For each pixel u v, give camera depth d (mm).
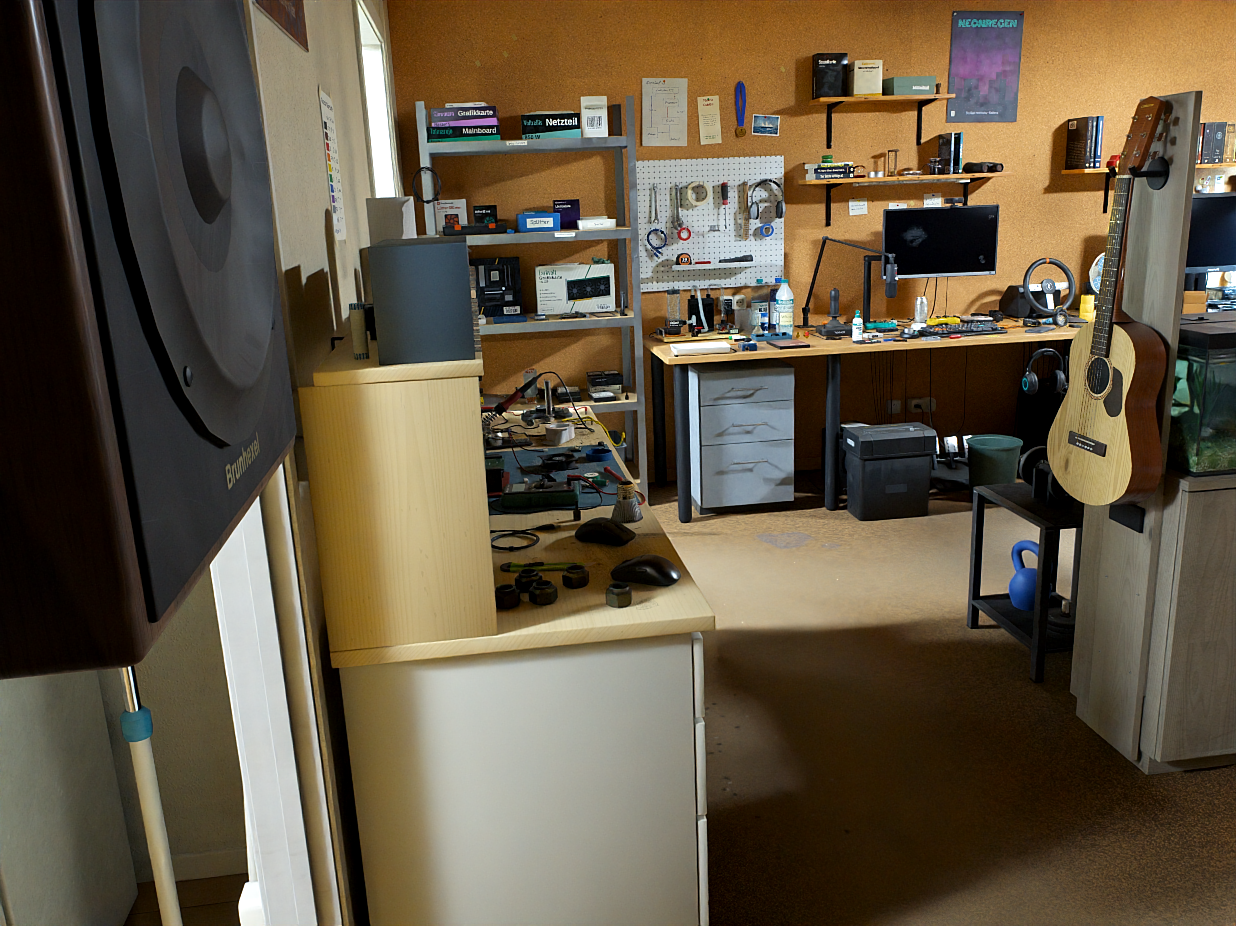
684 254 4774
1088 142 4851
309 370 1665
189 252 203
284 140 1596
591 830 1674
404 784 1604
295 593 1435
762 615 3463
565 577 1723
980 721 2728
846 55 4689
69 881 1801
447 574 1516
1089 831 2252
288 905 1553
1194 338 2203
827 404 4435
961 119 4906
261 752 1486
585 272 4683
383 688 1559
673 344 4415
